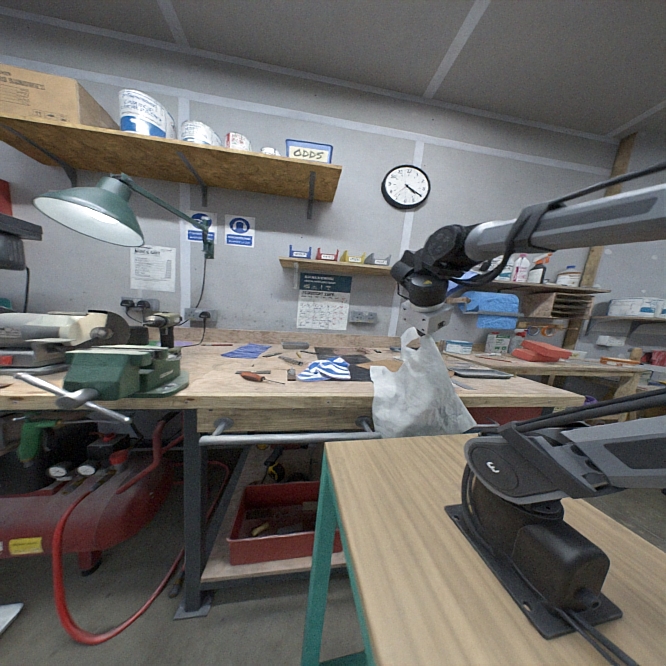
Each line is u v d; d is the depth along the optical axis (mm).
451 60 908
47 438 416
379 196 1119
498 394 544
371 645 144
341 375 626
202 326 1115
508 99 1053
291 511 754
